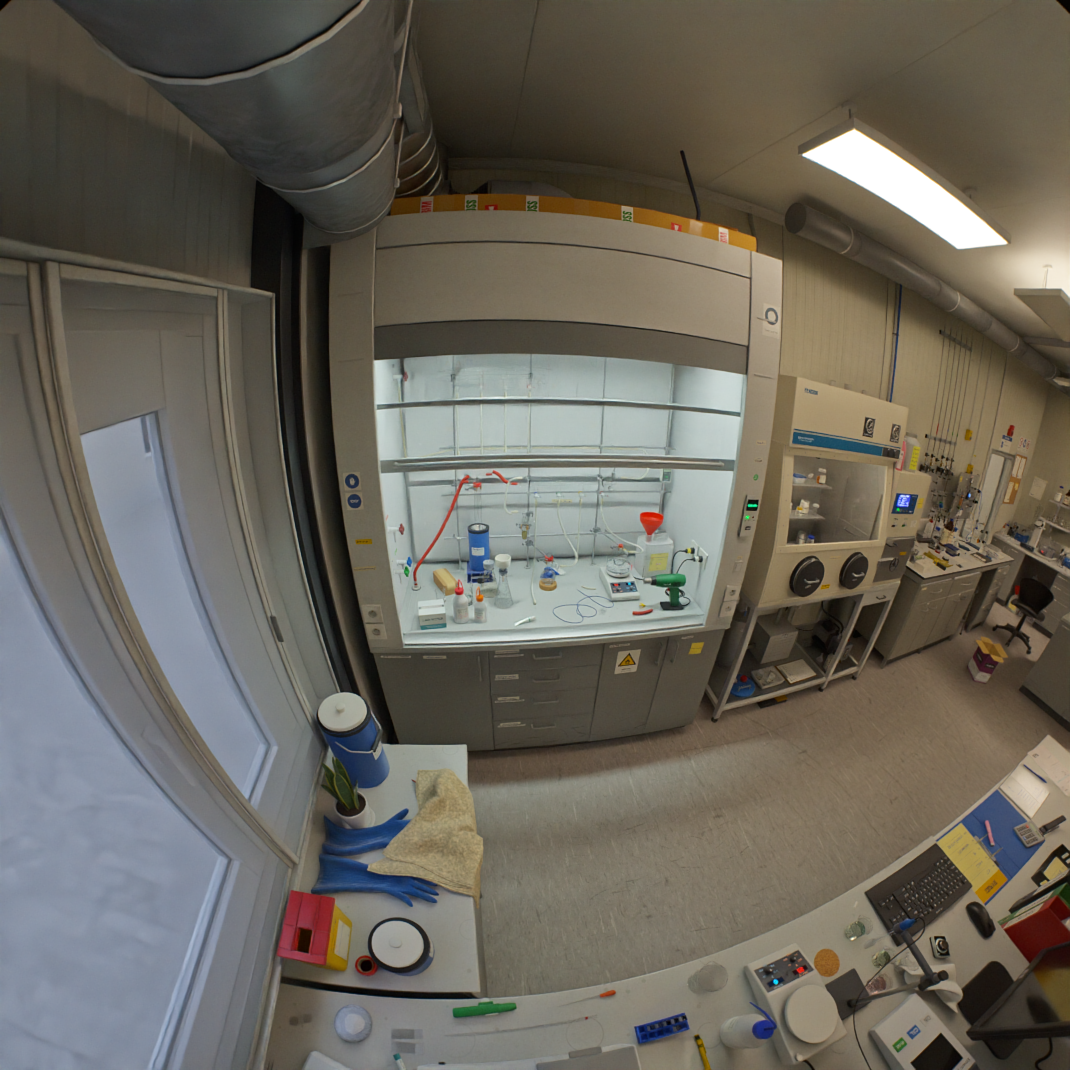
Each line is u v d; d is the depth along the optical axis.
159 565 0.495
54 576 0.282
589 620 2.079
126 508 0.415
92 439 0.334
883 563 2.127
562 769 2.238
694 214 1.874
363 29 0.167
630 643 2.024
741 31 0.531
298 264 0.918
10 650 0.208
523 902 1.455
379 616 1.742
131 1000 0.184
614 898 1.462
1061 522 2.706
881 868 1.264
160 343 0.446
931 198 0.789
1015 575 3.146
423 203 1.233
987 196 0.754
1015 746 1.602
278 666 0.918
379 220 0.937
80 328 0.277
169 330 0.461
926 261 1.616
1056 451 2.693
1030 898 0.451
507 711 2.123
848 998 0.433
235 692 0.692
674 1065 0.405
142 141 0.303
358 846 0.930
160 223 0.422
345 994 0.533
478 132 1.311
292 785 0.852
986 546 2.951
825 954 0.560
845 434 1.790
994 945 0.386
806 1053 0.338
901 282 1.734
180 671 0.521
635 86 0.904
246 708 0.724
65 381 0.270
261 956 0.466
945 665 2.618
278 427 0.949
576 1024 0.518
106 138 0.241
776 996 0.472
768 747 2.246
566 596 2.280
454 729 2.144
